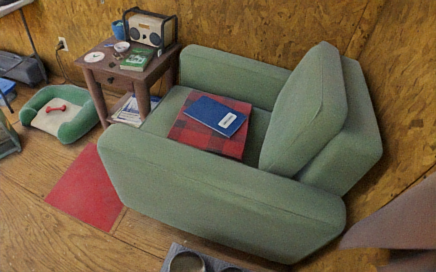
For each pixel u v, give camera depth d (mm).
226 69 1094
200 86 1210
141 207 902
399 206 290
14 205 1044
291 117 667
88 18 1311
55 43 1550
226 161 690
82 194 1156
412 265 259
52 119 1384
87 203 1128
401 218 268
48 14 1366
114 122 1338
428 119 442
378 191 570
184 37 1233
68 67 1700
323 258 746
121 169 718
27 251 912
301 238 673
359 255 548
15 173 1167
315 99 574
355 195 691
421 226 225
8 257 868
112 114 1376
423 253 247
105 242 1020
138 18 1082
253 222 690
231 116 968
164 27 1064
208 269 1002
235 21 1086
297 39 1052
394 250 330
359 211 633
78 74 1722
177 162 664
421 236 218
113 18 1266
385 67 714
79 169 1253
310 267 818
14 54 1682
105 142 686
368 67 864
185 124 916
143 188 766
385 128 628
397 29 670
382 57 753
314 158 638
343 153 551
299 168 677
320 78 634
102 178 1238
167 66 1247
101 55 1071
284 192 638
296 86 785
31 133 1377
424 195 246
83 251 972
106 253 987
